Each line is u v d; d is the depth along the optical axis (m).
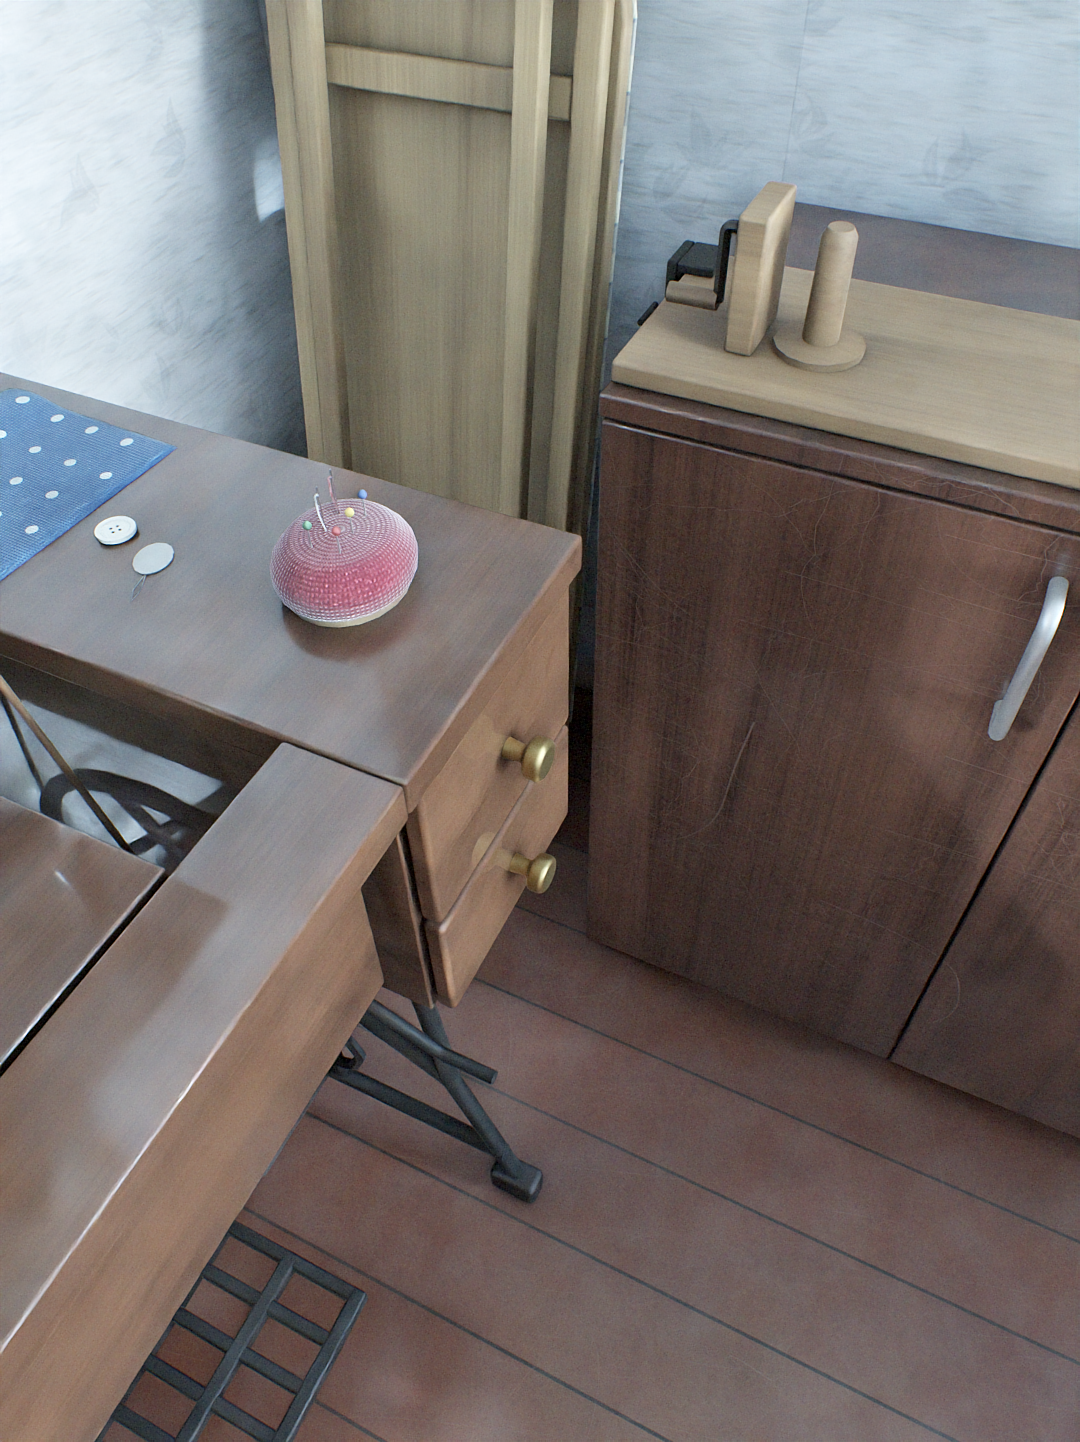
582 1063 1.181
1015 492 0.620
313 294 1.015
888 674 0.754
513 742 0.602
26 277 0.876
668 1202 1.080
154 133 0.949
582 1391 0.971
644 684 0.875
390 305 1.039
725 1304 1.017
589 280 0.926
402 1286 1.032
